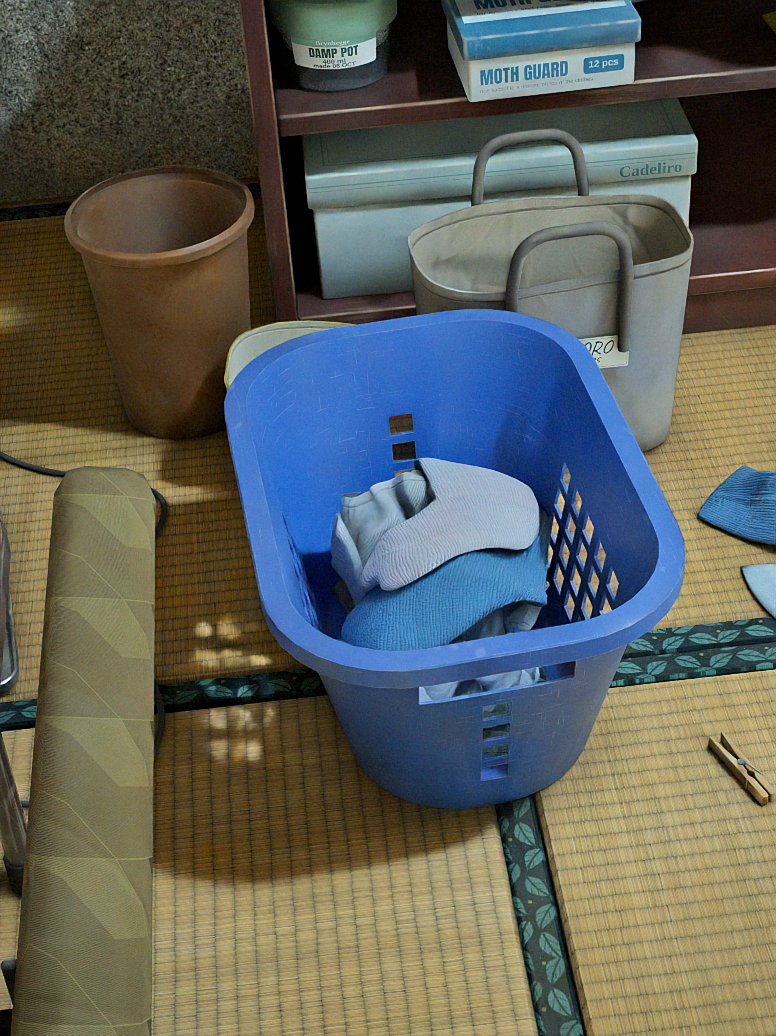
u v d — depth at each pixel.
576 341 1.443
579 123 1.738
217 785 1.371
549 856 1.301
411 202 1.715
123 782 0.716
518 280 1.487
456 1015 1.195
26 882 0.682
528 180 1.705
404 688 1.166
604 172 1.707
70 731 0.732
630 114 1.746
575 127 1.732
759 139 1.984
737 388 1.740
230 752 1.398
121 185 1.698
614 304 1.533
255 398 1.425
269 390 1.444
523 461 1.507
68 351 1.863
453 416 1.516
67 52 2.017
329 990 1.217
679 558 1.226
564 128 1.731
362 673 1.164
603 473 1.353
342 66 1.635
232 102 2.075
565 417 1.439
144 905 0.675
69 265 2.002
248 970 1.234
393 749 1.277
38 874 0.676
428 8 1.794
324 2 1.597
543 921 1.251
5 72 2.024
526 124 1.743
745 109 2.043
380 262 1.753
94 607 0.794
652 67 1.658
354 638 1.310
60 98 2.051
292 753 1.393
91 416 1.768
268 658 1.479
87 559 0.819
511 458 1.515
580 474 1.405
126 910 0.667
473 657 1.161
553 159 1.693
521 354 1.475
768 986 1.198
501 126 1.743
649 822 1.317
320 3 1.595
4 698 1.461
